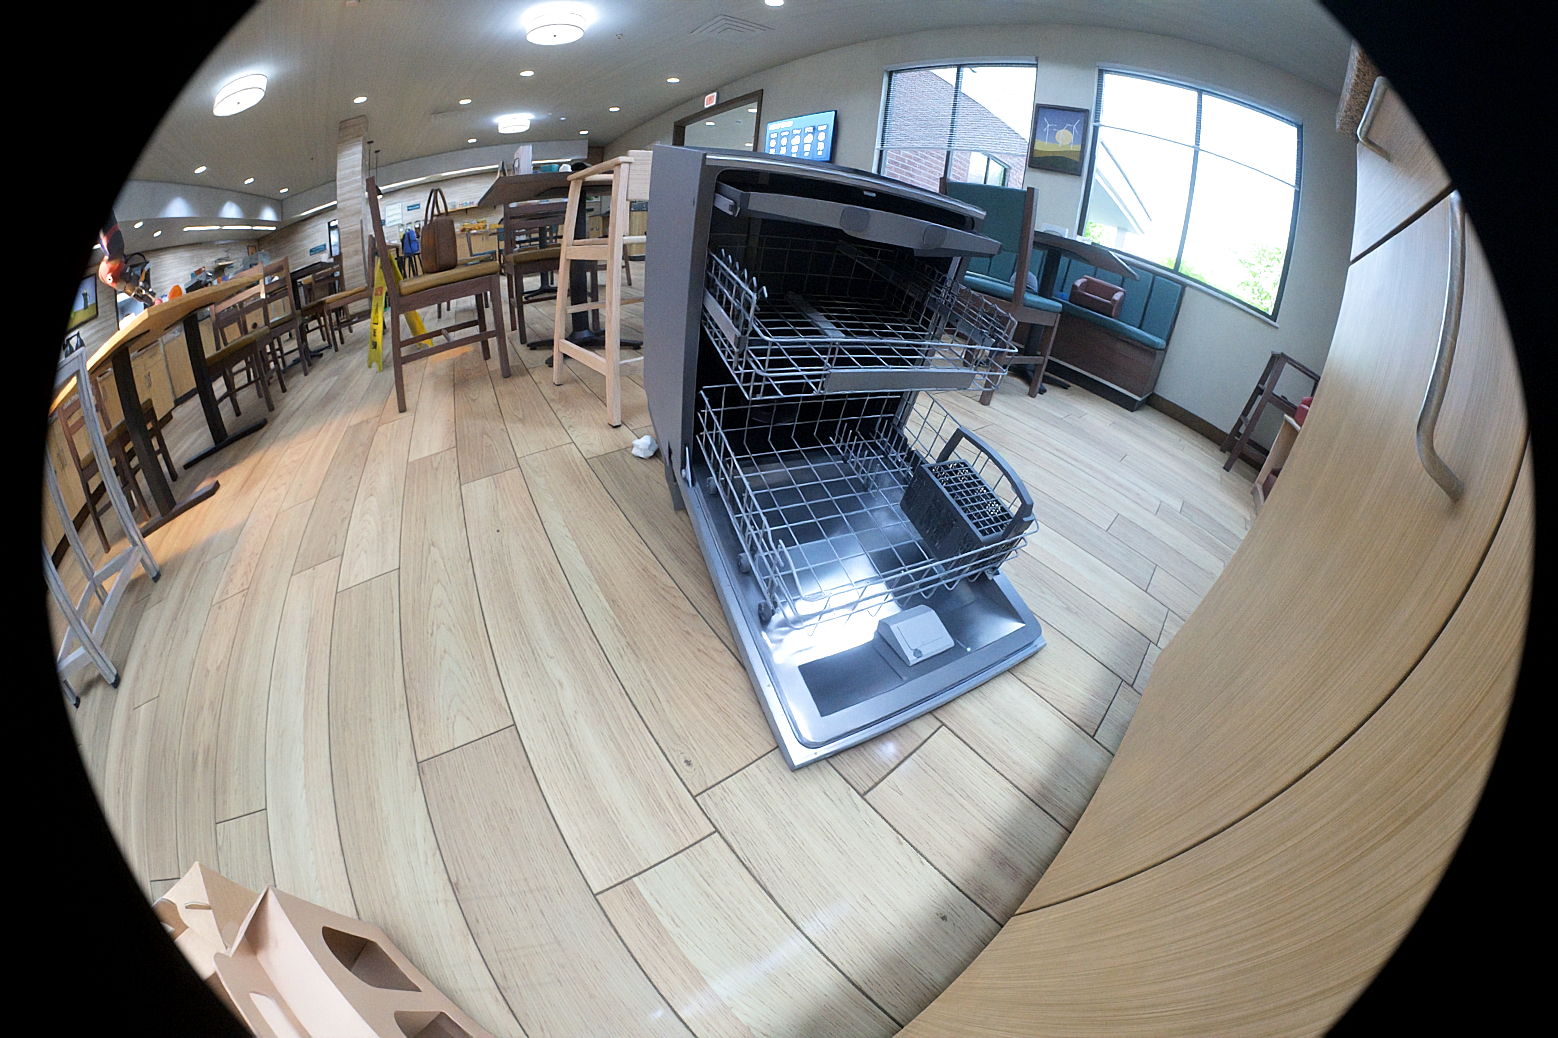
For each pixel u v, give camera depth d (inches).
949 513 23.42
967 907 13.09
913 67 94.16
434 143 160.13
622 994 9.28
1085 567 32.64
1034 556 33.29
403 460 36.72
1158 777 9.23
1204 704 9.52
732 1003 9.69
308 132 60.09
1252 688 6.96
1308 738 3.55
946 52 82.68
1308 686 4.41
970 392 67.12
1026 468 46.53
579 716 19.34
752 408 34.89
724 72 139.38
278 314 157.59
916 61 90.62
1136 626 27.17
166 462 23.56
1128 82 51.62
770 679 20.25
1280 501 11.04
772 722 19.50
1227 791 5.22
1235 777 5.28
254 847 6.36
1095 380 83.48
